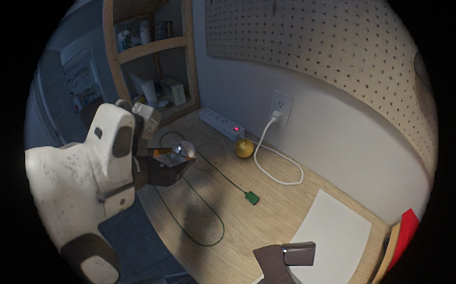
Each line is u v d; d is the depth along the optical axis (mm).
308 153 386
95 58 1293
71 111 742
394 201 127
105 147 78
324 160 347
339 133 273
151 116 137
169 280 509
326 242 206
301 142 389
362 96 172
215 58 466
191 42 482
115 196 80
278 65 291
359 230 190
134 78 873
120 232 743
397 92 84
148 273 504
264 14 221
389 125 139
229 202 331
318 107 292
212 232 266
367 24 66
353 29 103
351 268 97
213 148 482
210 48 419
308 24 172
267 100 409
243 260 210
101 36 1089
